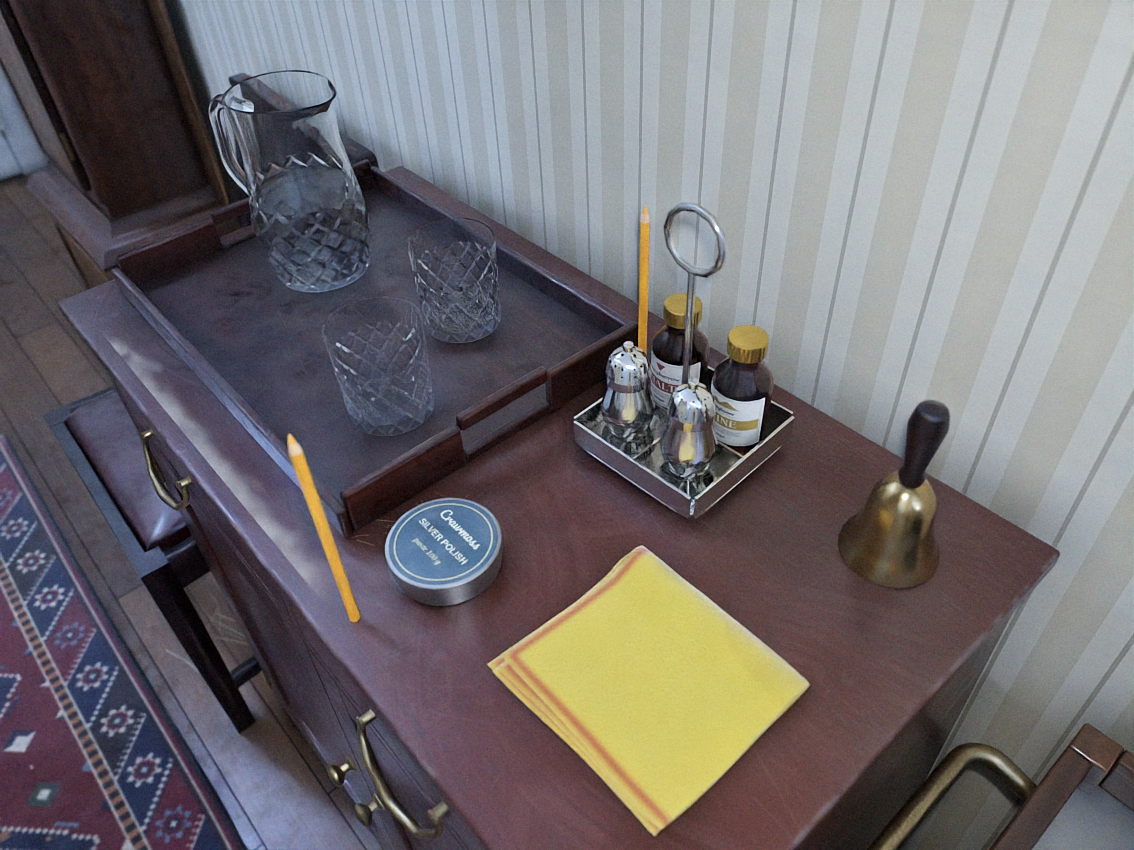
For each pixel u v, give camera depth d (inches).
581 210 36.11
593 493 26.83
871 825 30.11
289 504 27.02
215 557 44.00
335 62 46.50
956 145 22.46
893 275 25.87
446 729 21.32
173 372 32.12
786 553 24.83
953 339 25.35
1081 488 24.49
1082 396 23.14
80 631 65.31
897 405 28.16
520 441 28.66
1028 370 23.98
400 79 42.19
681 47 27.87
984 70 21.03
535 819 19.63
